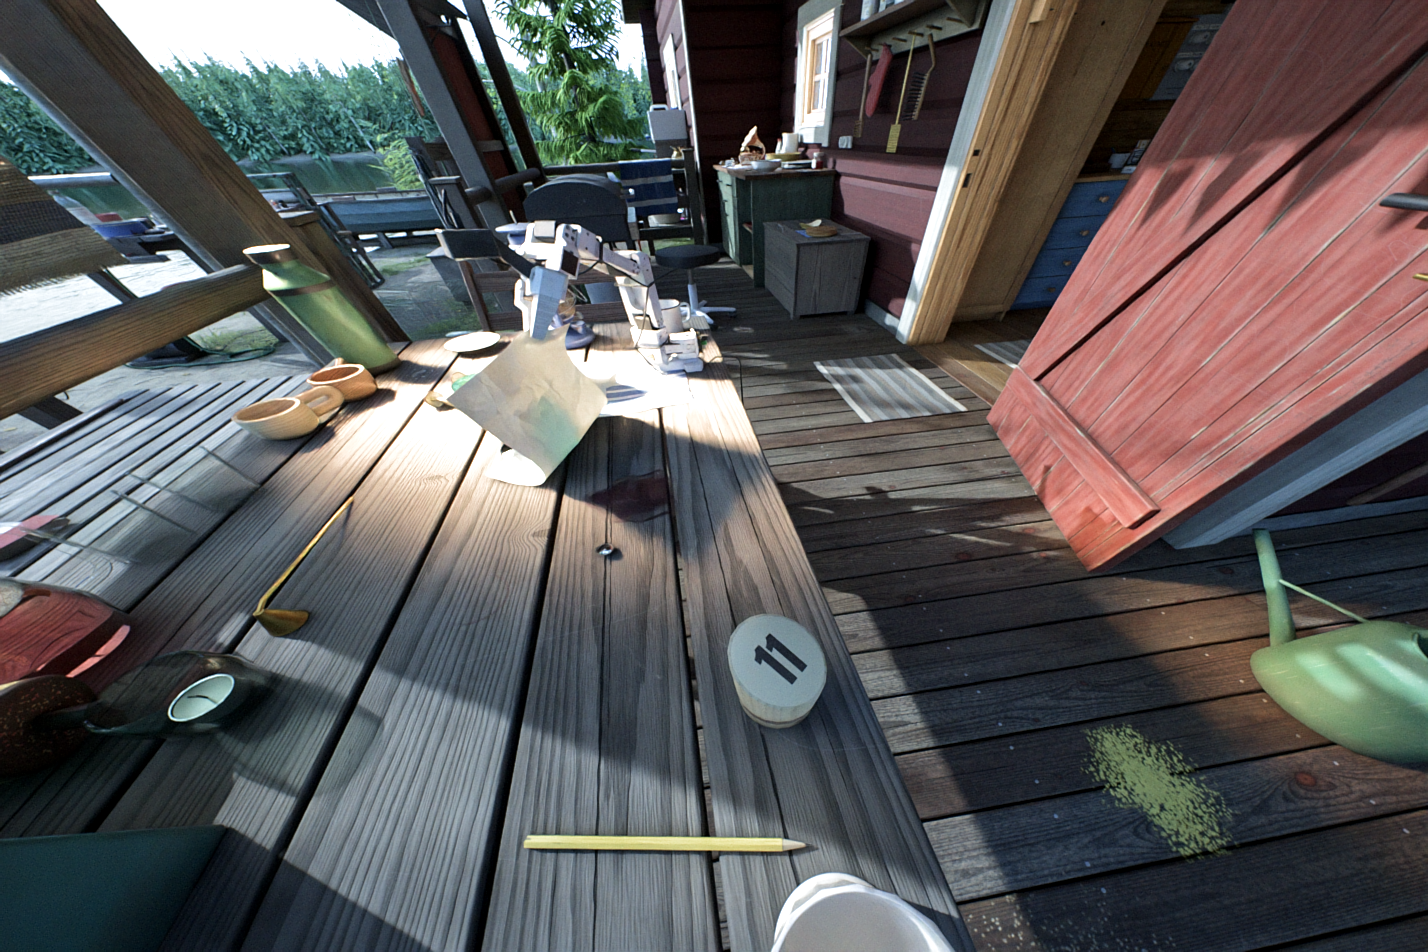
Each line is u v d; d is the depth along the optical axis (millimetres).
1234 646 1017
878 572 1231
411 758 321
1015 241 2268
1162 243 972
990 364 2228
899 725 915
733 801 292
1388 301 617
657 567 453
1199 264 903
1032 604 1127
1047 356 1379
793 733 323
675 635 391
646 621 403
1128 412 1071
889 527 1363
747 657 245
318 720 346
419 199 5006
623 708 343
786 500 1482
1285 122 739
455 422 709
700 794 297
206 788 312
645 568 453
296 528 524
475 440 663
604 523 508
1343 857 727
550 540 496
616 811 291
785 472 1603
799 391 2090
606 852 274
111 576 476
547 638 394
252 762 324
